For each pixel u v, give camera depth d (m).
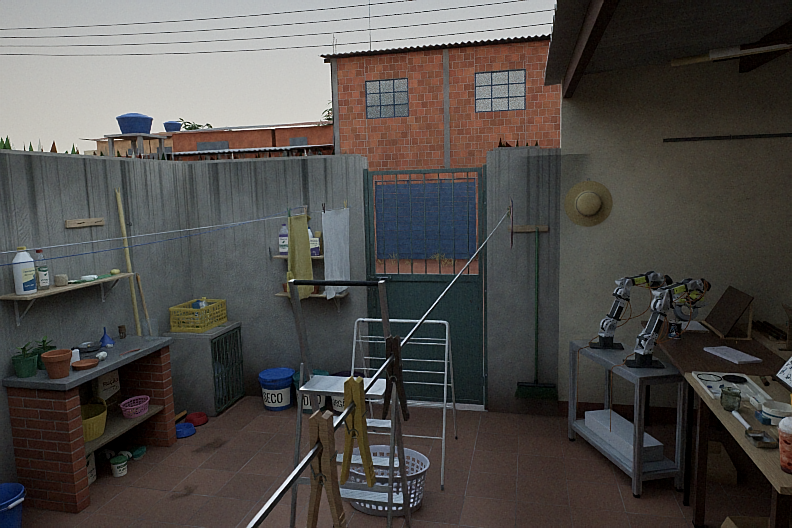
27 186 3.419
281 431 4.326
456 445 4.010
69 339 3.738
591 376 4.362
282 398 4.720
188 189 4.980
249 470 3.734
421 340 4.701
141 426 4.134
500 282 4.433
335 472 0.310
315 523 0.317
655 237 4.120
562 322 4.360
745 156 3.913
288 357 4.965
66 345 3.714
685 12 2.785
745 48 2.530
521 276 4.388
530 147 4.259
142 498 3.425
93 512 3.288
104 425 3.601
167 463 3.863
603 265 4.232
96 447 3.426
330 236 4.136
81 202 3.834
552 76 3.987
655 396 4.268
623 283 3.721
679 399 3.270
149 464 3.856
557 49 3.276
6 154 3.280
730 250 4.013
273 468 3.751
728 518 2.810
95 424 3.504
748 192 3.938
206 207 4.961
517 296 4.416
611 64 3.862
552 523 3.057
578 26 2.767
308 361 2.657
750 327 3.605
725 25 3.075
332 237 4.179
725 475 3.404
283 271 4.866
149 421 4.115
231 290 5.011
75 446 3.253
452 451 3.921
